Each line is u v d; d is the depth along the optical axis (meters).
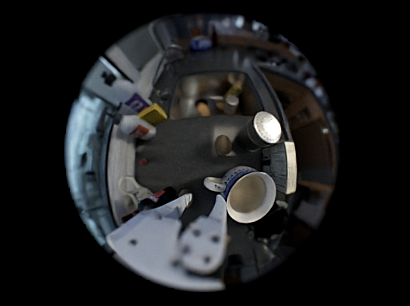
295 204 0.692
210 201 0.183
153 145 0.235
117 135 0.164
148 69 0.218
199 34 0.264
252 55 0.246
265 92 0.201
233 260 0.103
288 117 0.492
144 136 0.209
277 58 0.215
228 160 0.193
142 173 0.228
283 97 0.360
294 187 0.077
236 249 0.135
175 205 0.063
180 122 0.230
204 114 0.397
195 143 0.212
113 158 0.153
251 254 0.115
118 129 0.168
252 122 0.108
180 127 0.227
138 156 0.242
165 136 0.231
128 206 0.136
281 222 0.073
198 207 0.185
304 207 0.516
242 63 0.243
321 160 0.189
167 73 0.307
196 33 0.251
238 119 0.203
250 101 0.265
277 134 0.095
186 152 0.213
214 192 0.186
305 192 0.666
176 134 0.226
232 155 0.193
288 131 0.157
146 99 0.184
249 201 0.132
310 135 0.281
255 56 0.237
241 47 0.286
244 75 0.241
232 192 0.170
